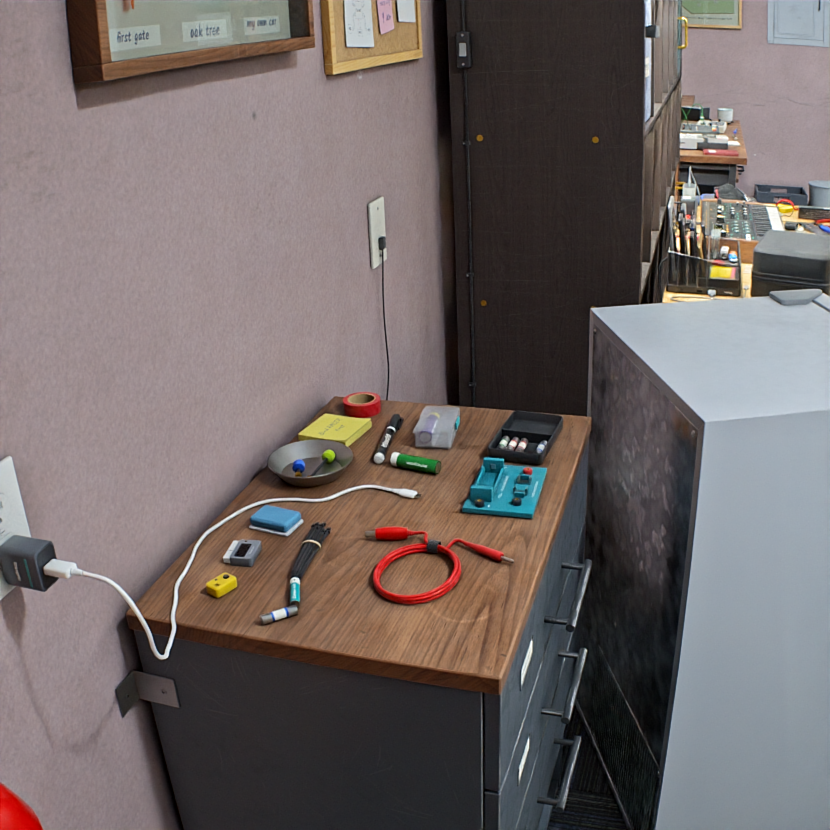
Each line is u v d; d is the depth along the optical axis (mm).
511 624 927
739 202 2717
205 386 1130
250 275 1216
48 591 867
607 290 1944
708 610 1279
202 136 1065
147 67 882
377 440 1330
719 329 1471
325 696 939
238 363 1207
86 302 891
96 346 914
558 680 1306
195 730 1024
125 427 975
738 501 1212
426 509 1146
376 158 1622
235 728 1001
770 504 1222
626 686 1566
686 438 1224
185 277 1063
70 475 890
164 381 1041
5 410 792
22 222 789
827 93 5708
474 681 863
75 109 839
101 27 803
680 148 4070
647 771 1472
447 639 910
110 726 979
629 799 1577
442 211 2039
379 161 1637
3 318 779
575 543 1330
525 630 973
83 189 867
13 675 821
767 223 2456
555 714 1150
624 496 1504
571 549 1290
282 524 1097
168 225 1018
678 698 1338
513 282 2000
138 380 991
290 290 1337
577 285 1960
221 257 1139
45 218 818
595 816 1651
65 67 815
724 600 1276
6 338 785
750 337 1433
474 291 2034
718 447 1175
